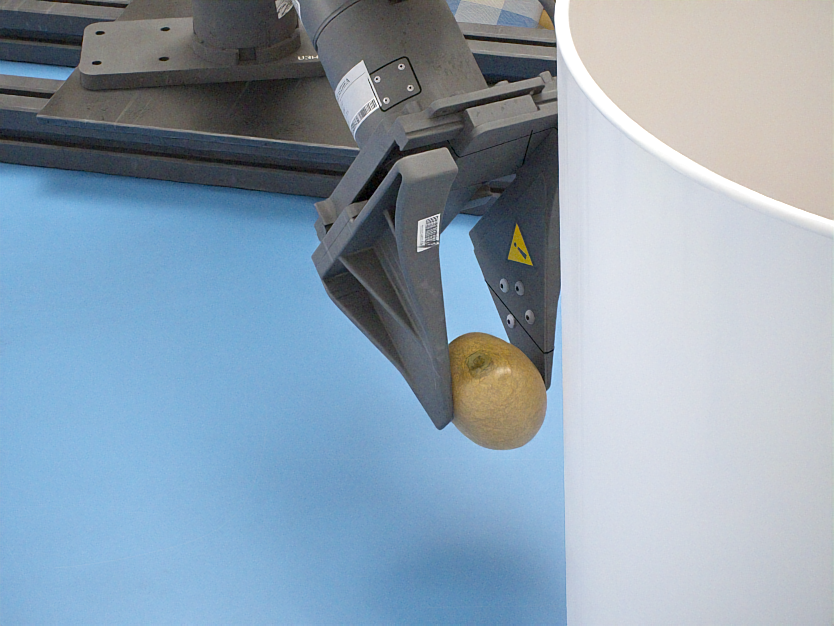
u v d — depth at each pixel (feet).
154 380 2.649
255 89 3.134
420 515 2.385
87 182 3.152
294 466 2.475
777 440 1.352
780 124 1.964
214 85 3.149
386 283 2.089
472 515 2.383
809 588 1.430
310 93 3.118
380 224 2.032
